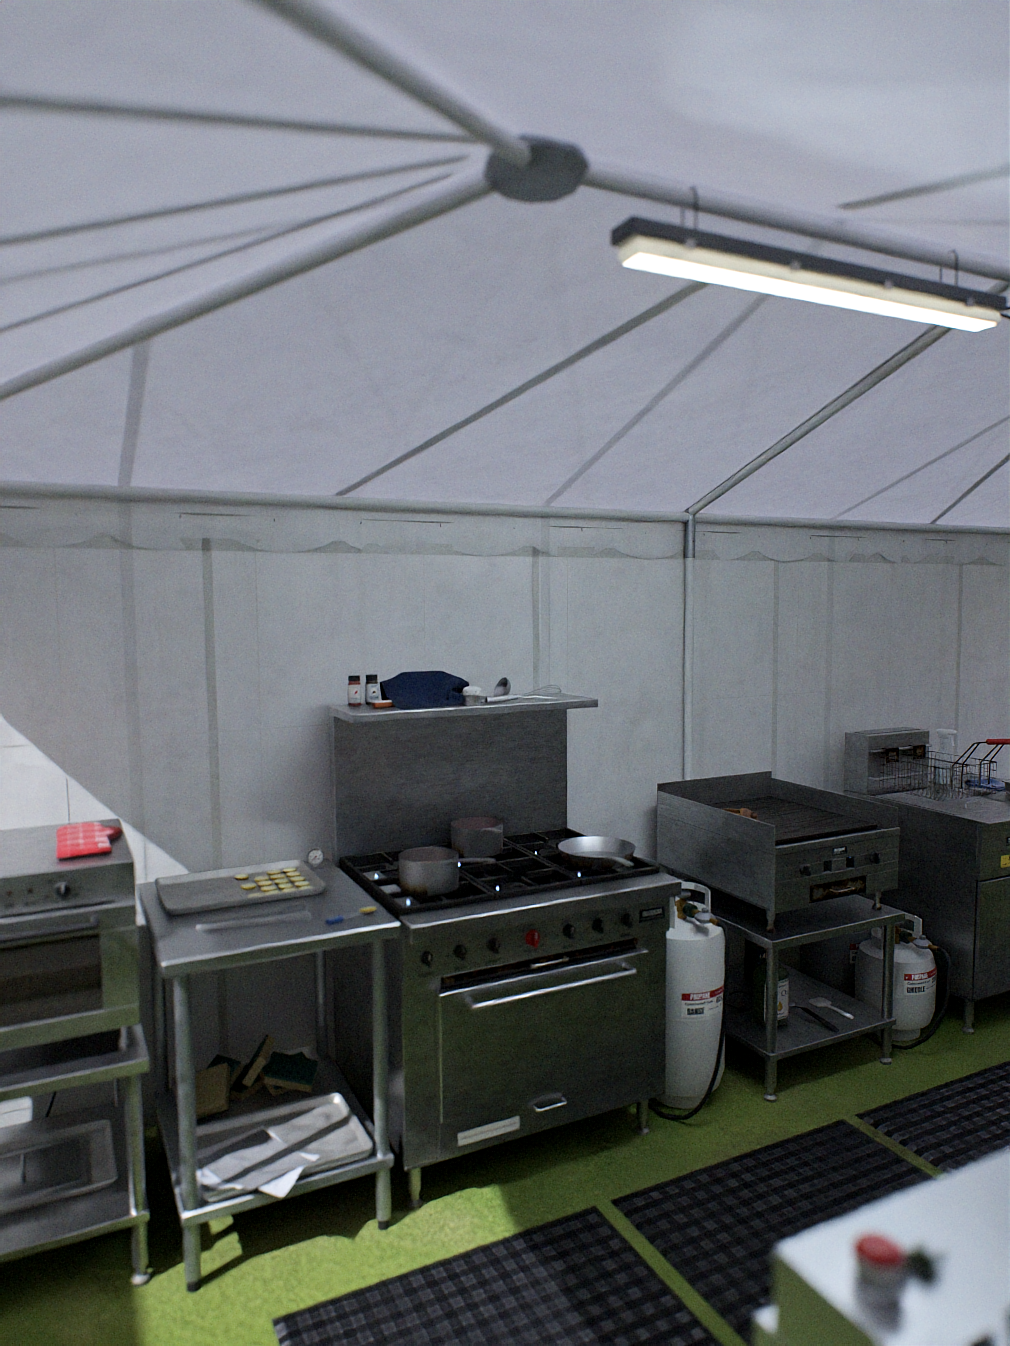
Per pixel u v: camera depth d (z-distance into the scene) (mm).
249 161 1464
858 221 2244
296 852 3286
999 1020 3932
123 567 2968
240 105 1262
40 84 1048
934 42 875
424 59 1298
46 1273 2481
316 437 2839
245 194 1611
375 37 1211
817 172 1651
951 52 896
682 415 3084
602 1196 2787
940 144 1280
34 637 2864
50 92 1071
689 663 3945
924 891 3941
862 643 4466
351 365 2501
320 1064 3093
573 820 3794
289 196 1692
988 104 1050
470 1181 2863
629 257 1984
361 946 2955
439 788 3333
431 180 1869
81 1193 2493
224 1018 3210
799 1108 3262
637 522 3830
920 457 3761
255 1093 2945
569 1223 2655
